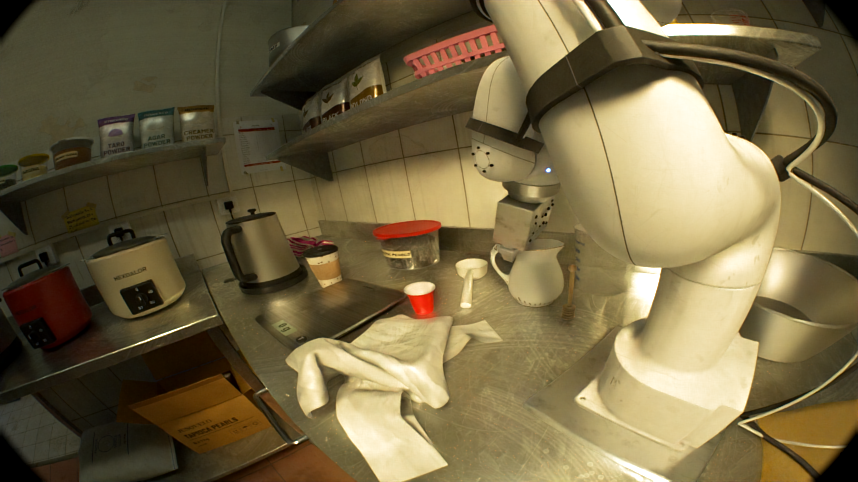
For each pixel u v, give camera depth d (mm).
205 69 730
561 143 93
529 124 193
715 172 51
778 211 76
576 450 145
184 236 827
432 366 241
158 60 554
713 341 109
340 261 810
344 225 1125
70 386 319
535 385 245
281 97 847
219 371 790
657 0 74
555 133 94
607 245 95
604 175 78
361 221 1065
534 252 385
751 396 108
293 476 548
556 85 76
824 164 134
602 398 181
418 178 792
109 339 328
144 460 264
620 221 80
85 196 492
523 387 246
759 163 62
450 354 324
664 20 93
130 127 526
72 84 297
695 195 57
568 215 552
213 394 537
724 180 51
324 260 573
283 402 242
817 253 175
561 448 152
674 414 108
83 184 478
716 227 59
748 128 219
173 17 487
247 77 885
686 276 123
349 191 1047
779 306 201
